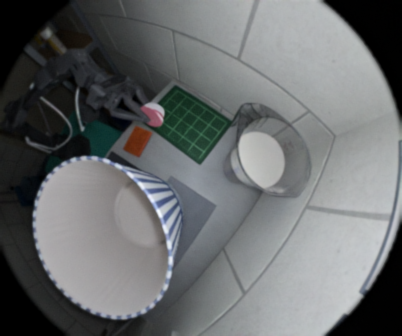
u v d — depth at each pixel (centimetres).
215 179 46.8
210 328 19.4
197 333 20.3
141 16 28.7
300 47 16.6
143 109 25.2
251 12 16.3
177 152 48.0
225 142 48.7
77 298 14.9
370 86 11.5
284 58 20.7
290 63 20.7
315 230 18.0
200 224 44.5
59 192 20.7
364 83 12.2
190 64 39.4
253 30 19.4
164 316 36.7
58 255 18.6
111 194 40.3
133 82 28.2
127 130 49.1
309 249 16.7
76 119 64.1
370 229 9.2
